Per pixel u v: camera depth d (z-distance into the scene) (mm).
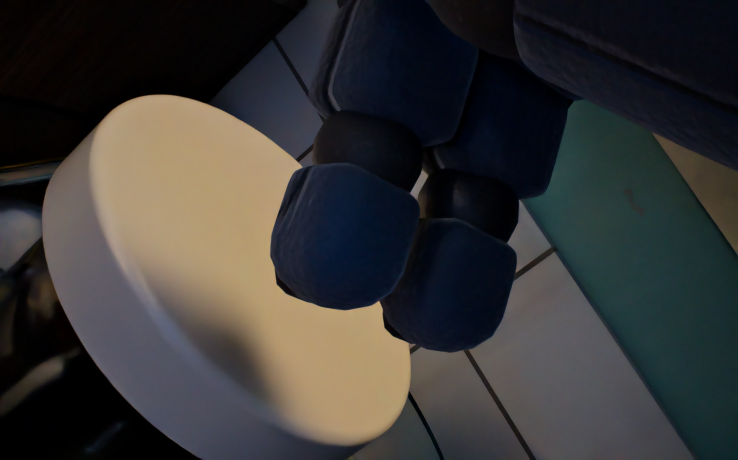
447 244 124
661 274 518
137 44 562
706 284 506
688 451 498
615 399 518
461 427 564
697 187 506
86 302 165
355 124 118
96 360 165
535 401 541
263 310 183
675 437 501
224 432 167
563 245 546
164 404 164
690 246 510
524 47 82
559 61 80
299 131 626
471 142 126
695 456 501
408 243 119
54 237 172
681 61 70
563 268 533
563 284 533
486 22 84
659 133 80
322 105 123
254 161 218
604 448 521
